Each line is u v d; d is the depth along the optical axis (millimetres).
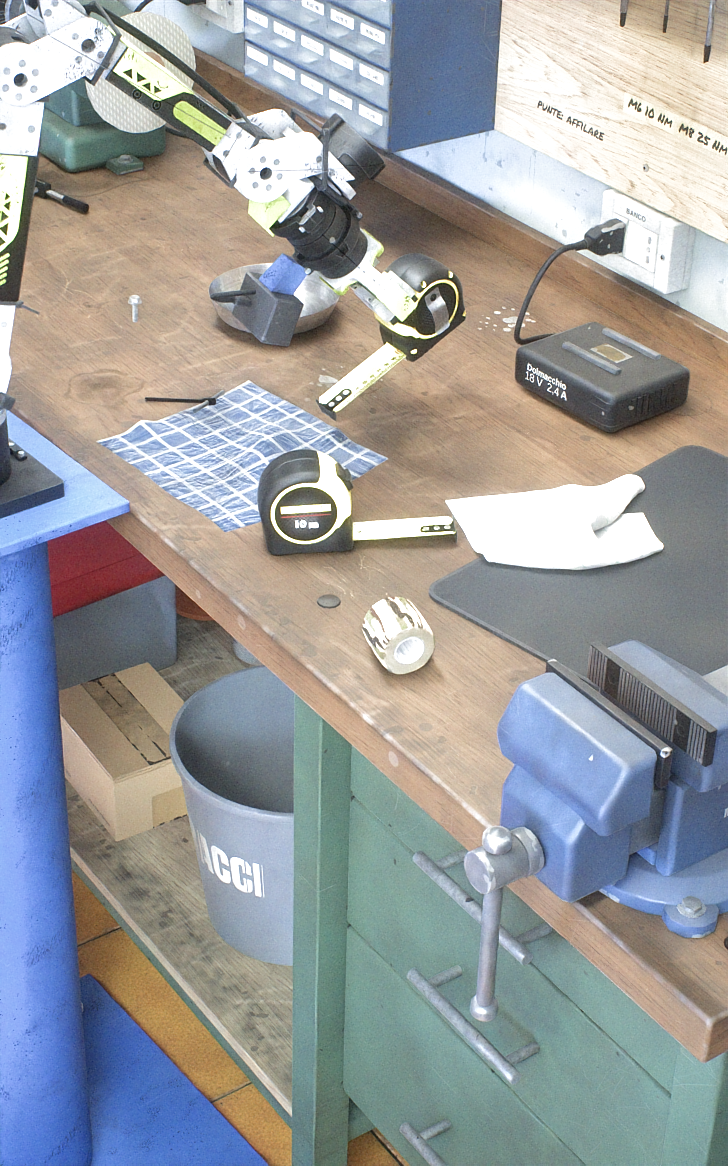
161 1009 2558
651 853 1419
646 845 1411
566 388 2029
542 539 1827
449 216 2476
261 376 2107
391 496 1901
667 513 1881
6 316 1740
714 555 1819
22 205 1691
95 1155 2337
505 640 1698
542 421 2039
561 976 1617
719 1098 1430
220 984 2250
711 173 2052
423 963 1813
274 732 2379
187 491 1896
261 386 2087
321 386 2091
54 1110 2206
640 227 2159
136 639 2827
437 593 1751
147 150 2624
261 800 2412
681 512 1883
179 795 2474
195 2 2770
